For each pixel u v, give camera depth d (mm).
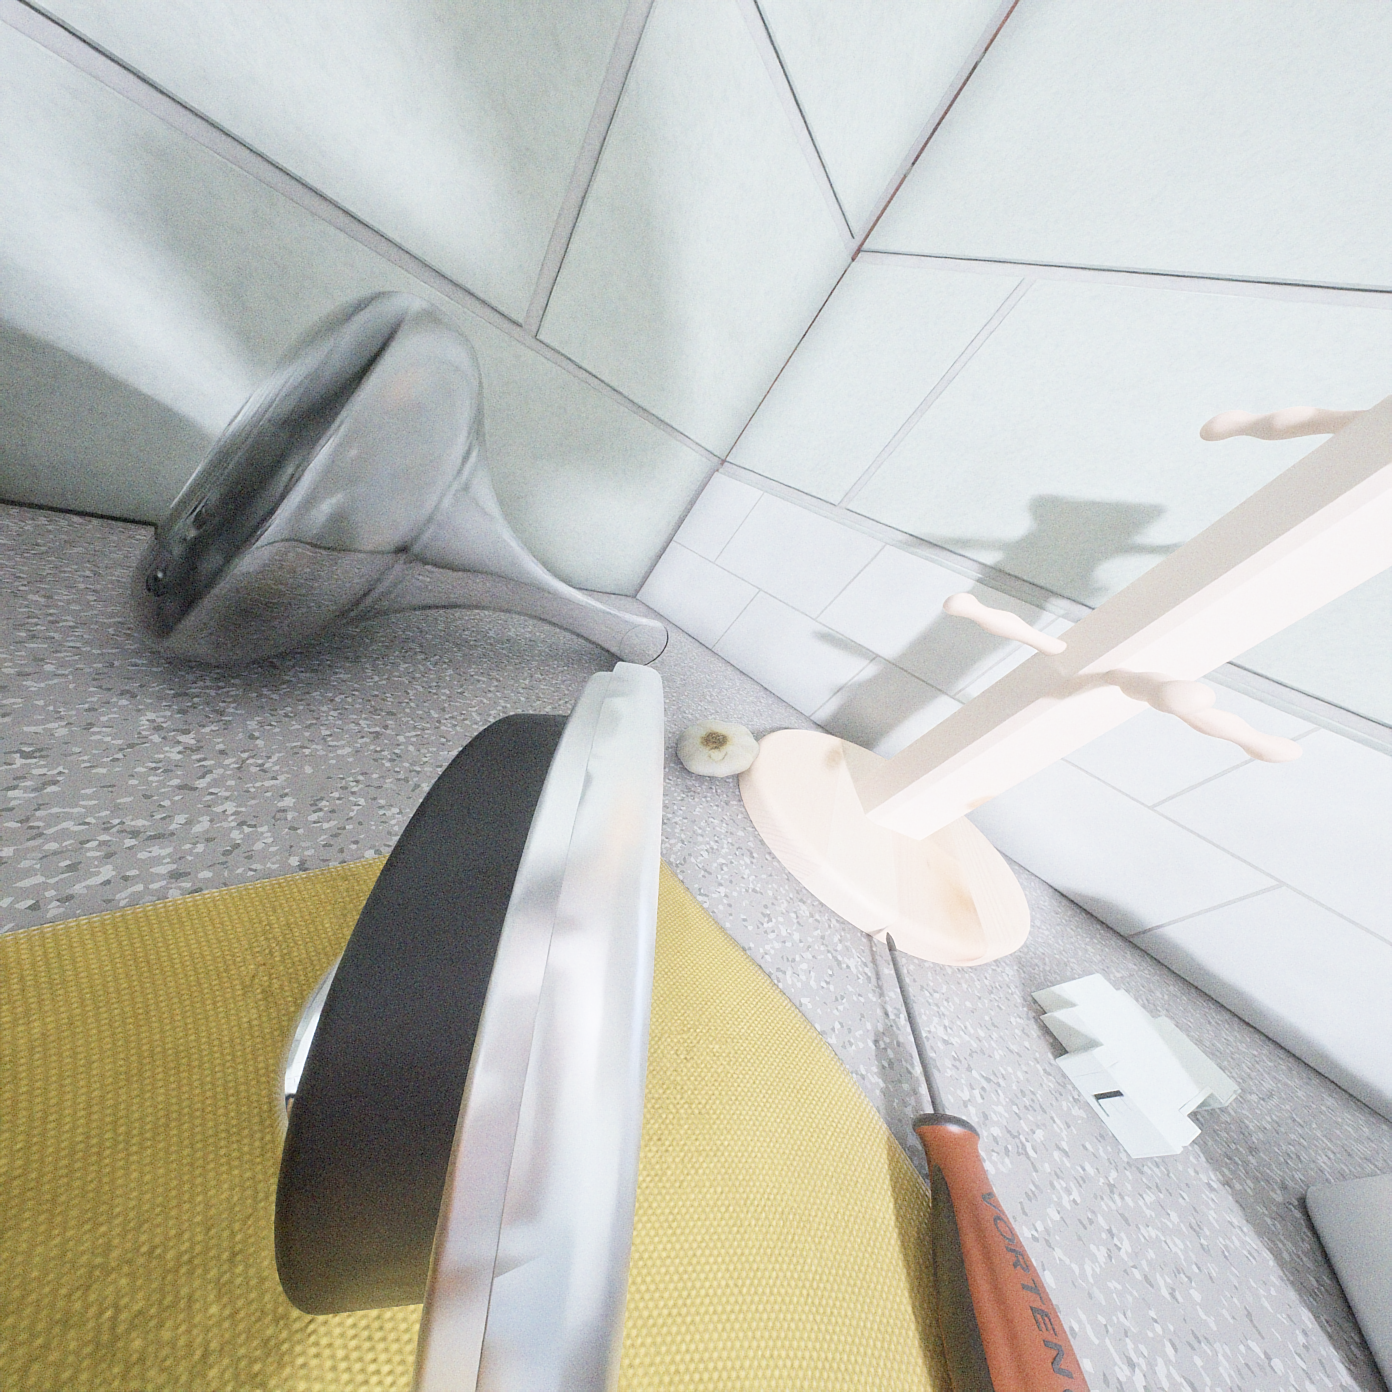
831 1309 95
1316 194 233
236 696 171
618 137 238
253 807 138
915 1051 160
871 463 381
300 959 109
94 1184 73
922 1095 146
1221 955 277
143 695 155
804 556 416
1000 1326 91
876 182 334
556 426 339
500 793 56
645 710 56
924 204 338
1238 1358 119
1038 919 278
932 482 353
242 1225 75
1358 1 220
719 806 241
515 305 268
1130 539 288
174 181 177
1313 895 252
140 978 95
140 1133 79
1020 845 335
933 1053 162
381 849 143
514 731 71
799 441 416
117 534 229
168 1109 82
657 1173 102
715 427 427
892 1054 155
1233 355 255
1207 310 259
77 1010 88
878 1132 130
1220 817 271
